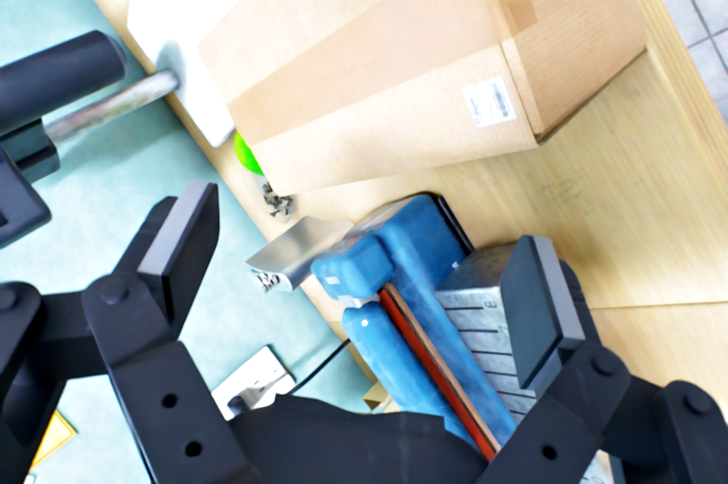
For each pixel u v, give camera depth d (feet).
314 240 1.608
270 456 0.251
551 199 1.000
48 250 1.834
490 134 0.581
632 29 0.661
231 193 2.219
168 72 1.701
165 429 0.233
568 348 0.355
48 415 0.315
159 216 0.391
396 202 1.280
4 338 0.272
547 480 0.244
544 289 0.380
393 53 0.606
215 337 2.087
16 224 1.048
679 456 0.290
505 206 1.101
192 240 0.375
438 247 1.183
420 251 1.153
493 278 1.018
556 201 0.994
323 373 2.301
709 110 0.773
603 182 0.894
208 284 2.107
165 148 2.106
